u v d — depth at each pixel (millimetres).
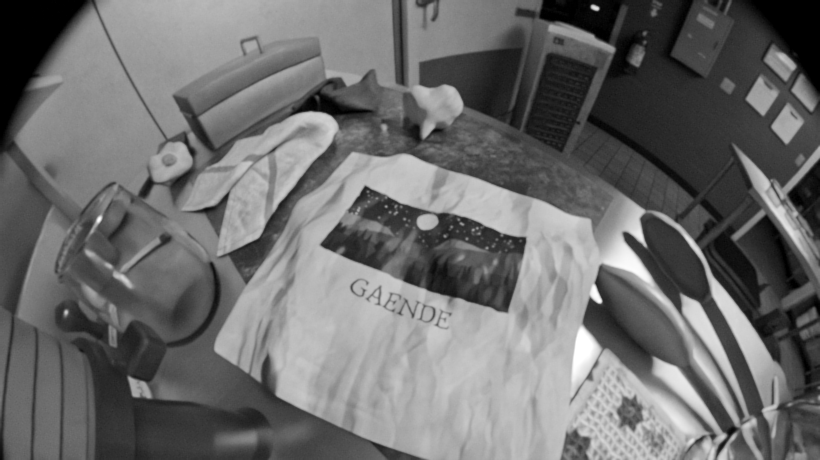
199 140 307
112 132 248
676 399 141
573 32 627
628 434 133
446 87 221
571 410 142
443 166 237
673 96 1222
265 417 138
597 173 1661
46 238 122
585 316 172
